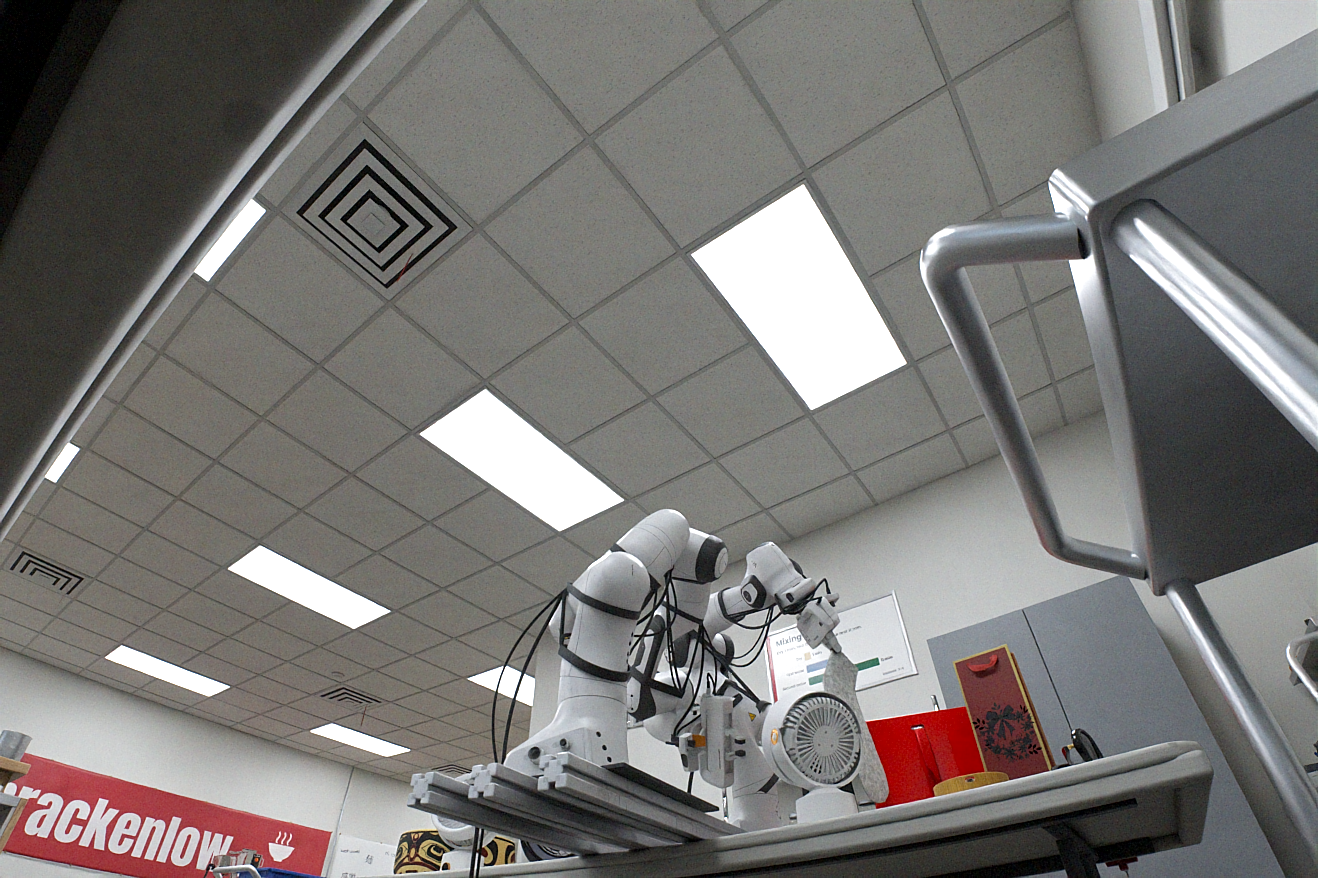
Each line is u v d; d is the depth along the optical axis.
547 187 2.437
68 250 0.138
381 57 2.052
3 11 0.098
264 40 0.108
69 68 0.127
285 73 0.114
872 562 3.775
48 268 0.141
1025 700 1.156
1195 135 0.244
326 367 3.082
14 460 0.196
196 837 6.395
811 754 0.970
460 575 4.537
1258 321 0.196
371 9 0.111
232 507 3.925
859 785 3.078
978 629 2.720
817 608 1.399
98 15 0.120
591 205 2.499
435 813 0.767
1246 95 0.238
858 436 3.519
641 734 4.076
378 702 6.439
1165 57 1.421
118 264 0.142
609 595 1.007
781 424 3.440
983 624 2.719
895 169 2.391
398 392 3.219
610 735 0.903
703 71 2.126
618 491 3.832
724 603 1.747
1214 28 1.331
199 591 4.742
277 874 2.537
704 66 2.114
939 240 0.339
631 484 3.796
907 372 3.174
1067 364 3.137
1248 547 0.472
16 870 5.027
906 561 3.639
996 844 0.948
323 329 2.909
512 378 3.168
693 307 2.874
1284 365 0.185
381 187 2.374
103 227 0.134
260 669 5.867
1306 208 0.255
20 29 0.106
